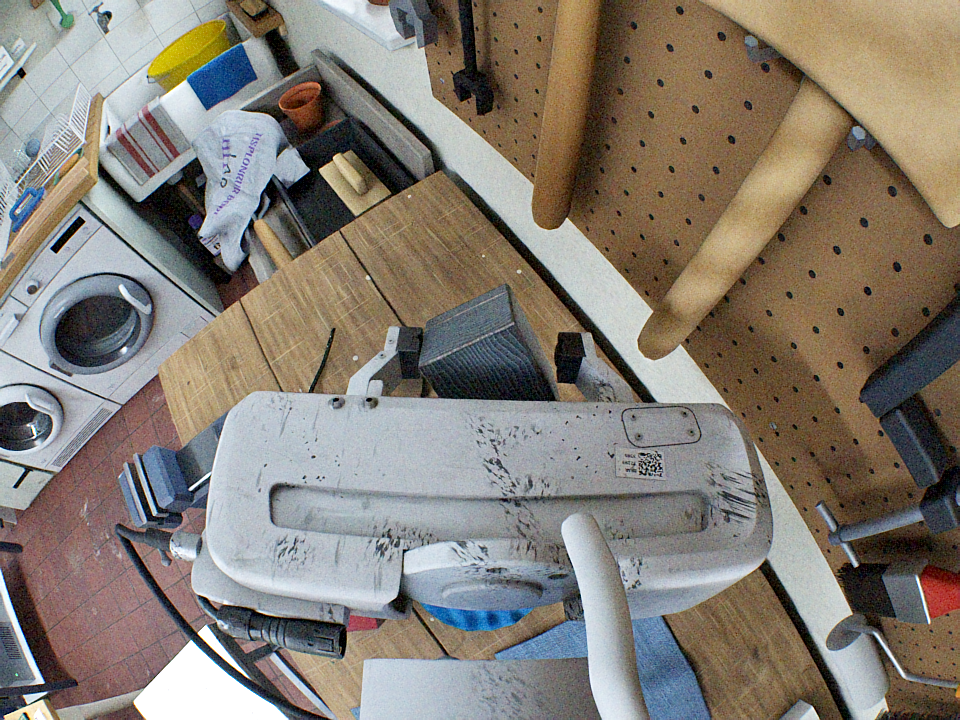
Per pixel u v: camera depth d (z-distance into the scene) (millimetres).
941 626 129
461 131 510
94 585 1257
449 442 147
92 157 757
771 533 117
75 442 1384
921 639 152
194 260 1510
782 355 234
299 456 141
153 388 1512
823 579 321
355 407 155
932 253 101
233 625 111
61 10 487
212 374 524
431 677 85
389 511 133
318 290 549
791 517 342
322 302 543
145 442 1445
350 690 398
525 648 402
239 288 1615
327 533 124
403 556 121
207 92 920
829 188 141
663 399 478
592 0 153
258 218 718
